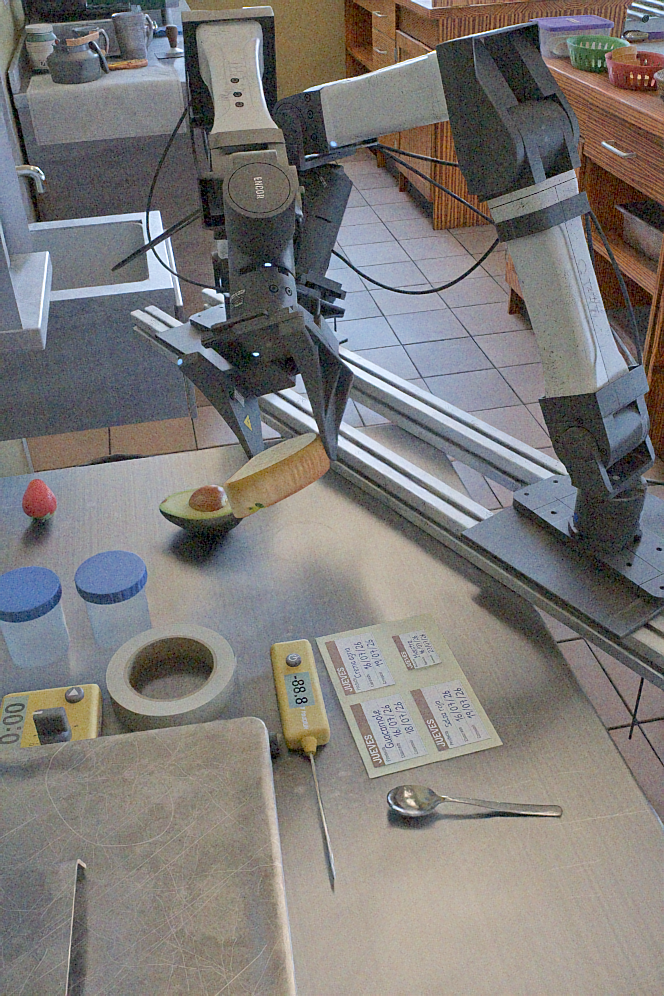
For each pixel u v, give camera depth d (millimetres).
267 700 828
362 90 870
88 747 680
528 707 811
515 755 770
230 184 735
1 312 1120
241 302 779
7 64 2774
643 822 714
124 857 608
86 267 1838
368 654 868
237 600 939
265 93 1016
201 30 927
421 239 4187
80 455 2793
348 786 750
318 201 976
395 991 616
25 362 1549
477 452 1097
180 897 584
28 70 2976
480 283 3756
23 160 2815
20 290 1238
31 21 3080
